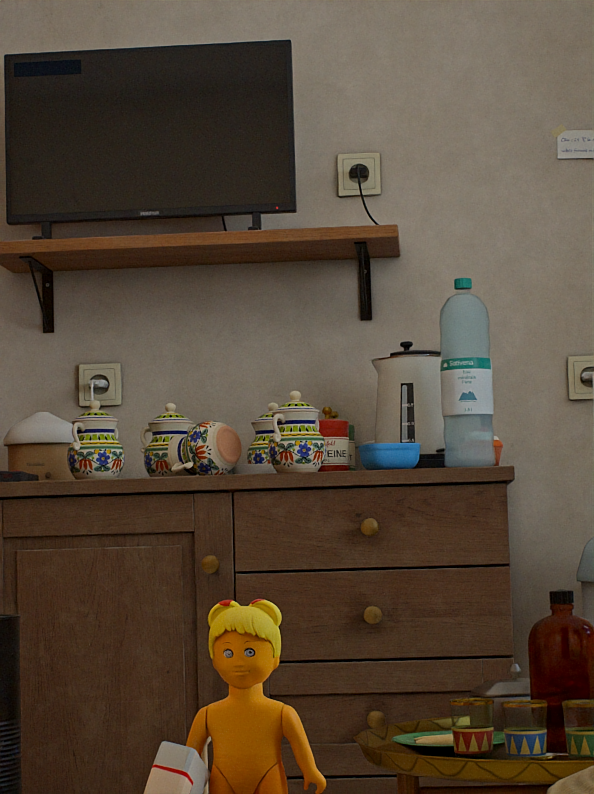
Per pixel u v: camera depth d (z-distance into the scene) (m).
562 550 3.235
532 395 3.264
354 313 3.304
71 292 3.353
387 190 3.319
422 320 3.292
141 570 2.891
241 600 2.871
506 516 2.847
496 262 3.290
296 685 2.851
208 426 2.985
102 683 2.880
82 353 3.341
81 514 2.905
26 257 3.173
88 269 3.343
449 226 3.303
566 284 3.276
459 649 2.835
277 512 2.878
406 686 2.837
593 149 3.292
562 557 3.234
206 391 3.315
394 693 2.844
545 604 3.229
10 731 1.248
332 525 2.869
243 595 2.871
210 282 3.332
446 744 2.259
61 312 3.351
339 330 3.304
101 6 3.396
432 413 3.046
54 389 3.339
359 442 3.283
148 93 3.241
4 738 1.241
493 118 3.314
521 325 3.276
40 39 3.400
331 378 3.297
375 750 2.177
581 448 3.248
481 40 3.329
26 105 3.258
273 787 1.209
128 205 3.226
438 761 2.074
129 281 3.345
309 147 3.338
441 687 2.832
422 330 3.291
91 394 3.237
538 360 3.268
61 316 3.350
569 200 3.289
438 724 2.518
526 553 3.240
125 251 3.155
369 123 3.333
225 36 3.371
